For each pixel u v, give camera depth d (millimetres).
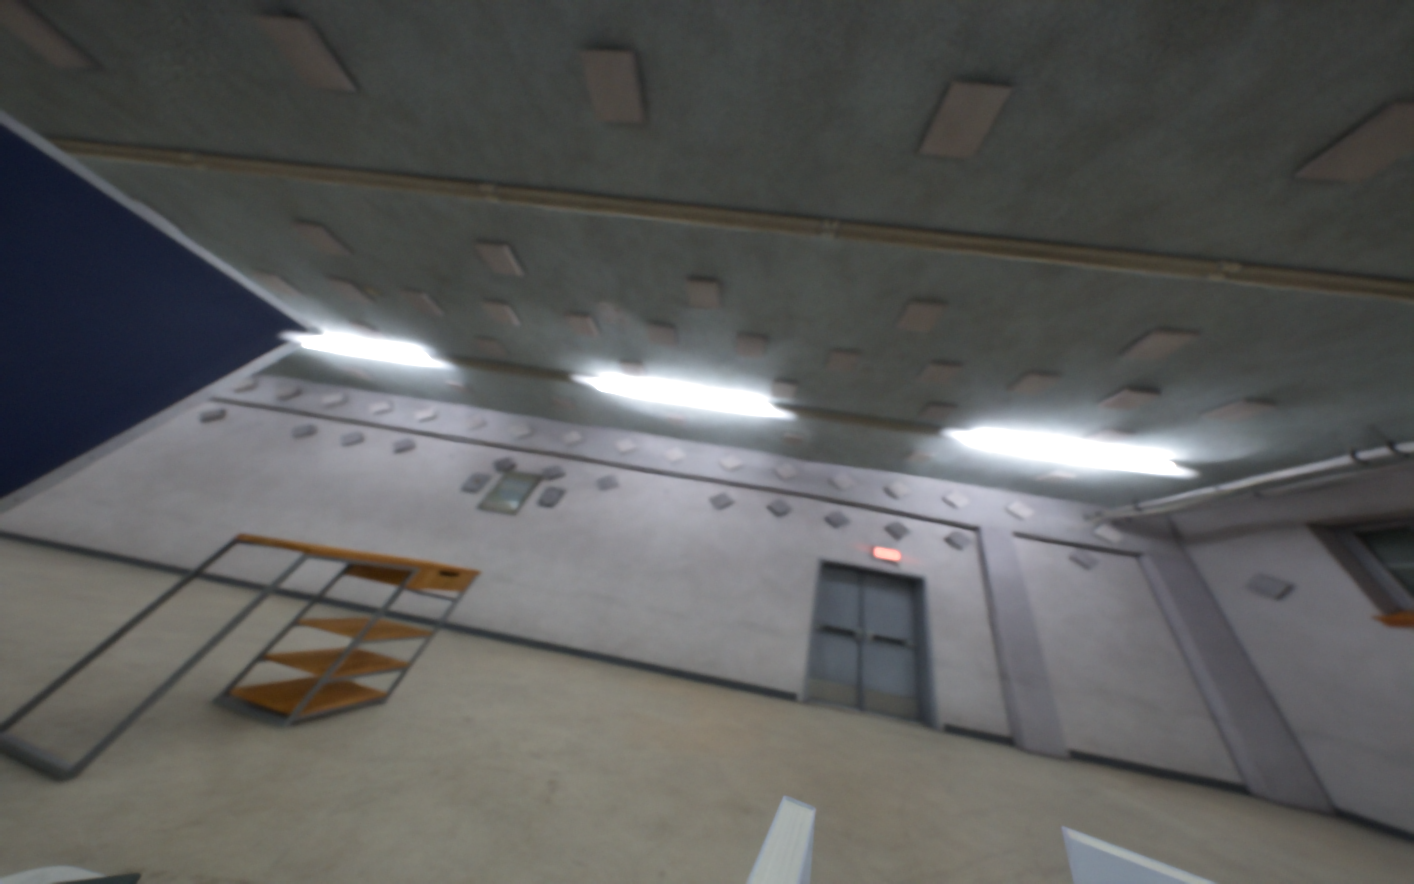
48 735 1219
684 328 3297
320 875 910
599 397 4848
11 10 1872
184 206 2986
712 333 3293
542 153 2116
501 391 5208
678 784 1664
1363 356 2394
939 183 1909
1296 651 3688
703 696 3227
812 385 3762
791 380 3745
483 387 5190
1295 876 1908
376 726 1673
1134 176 1743
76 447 846
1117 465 4163
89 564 3859
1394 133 1437
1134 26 1342
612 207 2272
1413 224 1727
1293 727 3575
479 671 2747
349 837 1039
